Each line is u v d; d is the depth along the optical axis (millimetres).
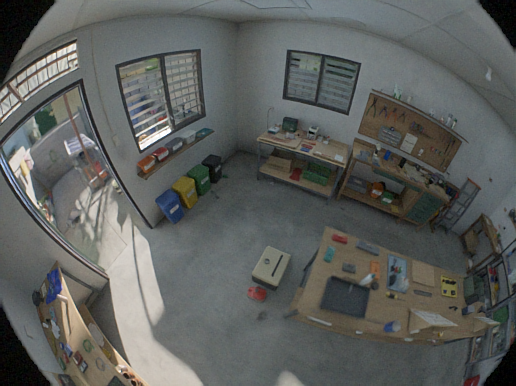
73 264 898
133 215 2180
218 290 1608
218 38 1696
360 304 830
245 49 2088
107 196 2399
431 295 772
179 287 1566
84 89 653
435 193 1651
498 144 798
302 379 946
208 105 2256
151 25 835
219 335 1260
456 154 1511
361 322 746
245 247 2014
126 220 2096
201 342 1177
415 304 758
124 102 1108
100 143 1041
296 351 1178
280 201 2590
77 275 935
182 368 924
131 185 1563
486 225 1278
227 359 1085
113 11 341
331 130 2482
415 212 2032
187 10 920
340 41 1507
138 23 703
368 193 2479
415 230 2239
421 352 849
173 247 1911
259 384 909
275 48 1932
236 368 1023
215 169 2606
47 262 563
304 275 1616
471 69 441
